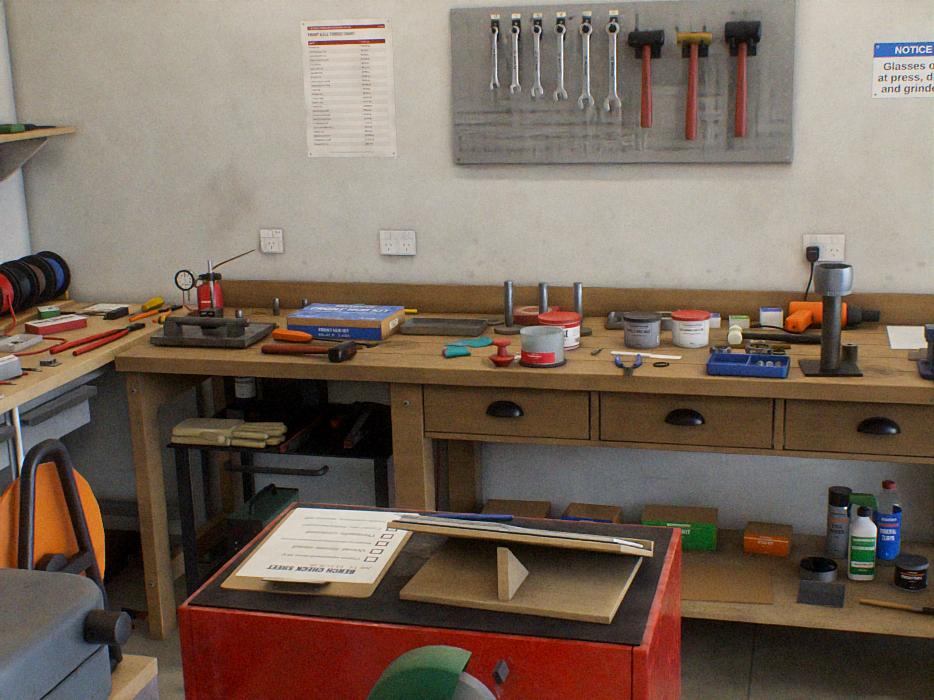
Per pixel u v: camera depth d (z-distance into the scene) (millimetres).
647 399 3340
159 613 3882
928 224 3670
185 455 3813
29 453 1507
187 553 3883
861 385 3134
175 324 3752
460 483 4113
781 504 3975
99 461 4578
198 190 4229
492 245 4016
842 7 3592
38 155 4350
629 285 3934
